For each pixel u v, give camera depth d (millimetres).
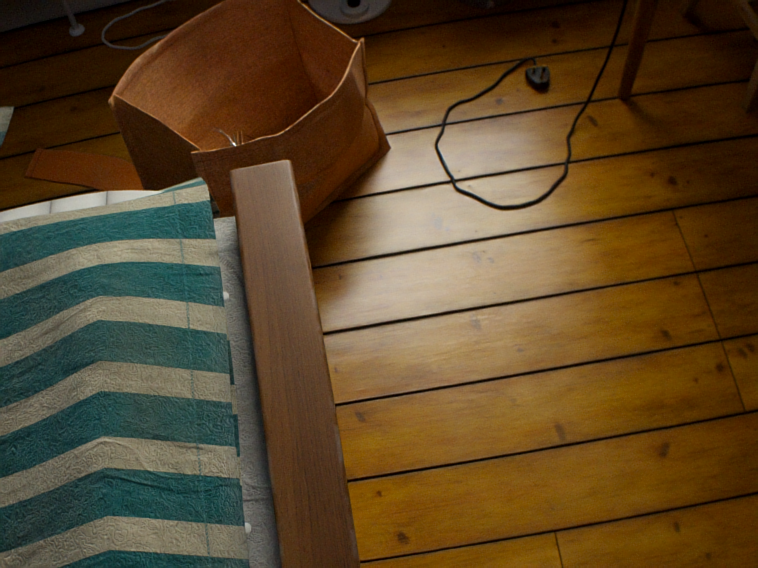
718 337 1565
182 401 1036
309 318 1056
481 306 1692
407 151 1866
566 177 1765
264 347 1053
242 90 1840
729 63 1797
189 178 1657
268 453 1001
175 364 1053
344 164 1741
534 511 1517
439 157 1839
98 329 1046
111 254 1122
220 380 1064
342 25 2045
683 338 1579
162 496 974
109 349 1037
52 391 1066
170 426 1017
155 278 1102
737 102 1754
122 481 965
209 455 1019
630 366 1581
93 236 1148
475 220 1768
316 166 1651
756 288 1585
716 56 1811
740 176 1685
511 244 1730
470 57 1935
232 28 1755
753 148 1703
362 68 1652
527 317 1662
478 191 1793
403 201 1819
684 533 1443
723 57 1806
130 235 1139
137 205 1175
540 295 1674
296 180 1653
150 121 1625
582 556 1468
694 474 1478
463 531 1530
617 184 1735
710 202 1678
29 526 1015
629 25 1889
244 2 1708
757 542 1407
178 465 999
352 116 1639
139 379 1030
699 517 1447
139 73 1710
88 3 2206
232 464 1025
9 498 1048
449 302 1708
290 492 977
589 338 1620
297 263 1089
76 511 972
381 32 2014
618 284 1652
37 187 2027
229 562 974
